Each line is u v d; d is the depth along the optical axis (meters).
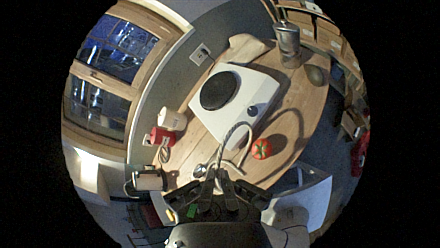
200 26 0.299
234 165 0.264
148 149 0.567
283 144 0.197
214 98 0.289
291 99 0.207
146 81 0.436
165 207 0.694
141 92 0.452
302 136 0.167
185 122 0.453
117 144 0.466
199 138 0.381
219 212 0.056
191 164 0.370
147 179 0.367
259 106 0.221
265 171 0.205
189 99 0.512
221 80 0.294
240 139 0.239
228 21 0.330
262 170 0.211
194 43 0.358
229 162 0.270
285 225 0.090
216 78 0.312
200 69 0.481
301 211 0.103
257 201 0.069
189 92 0.535
